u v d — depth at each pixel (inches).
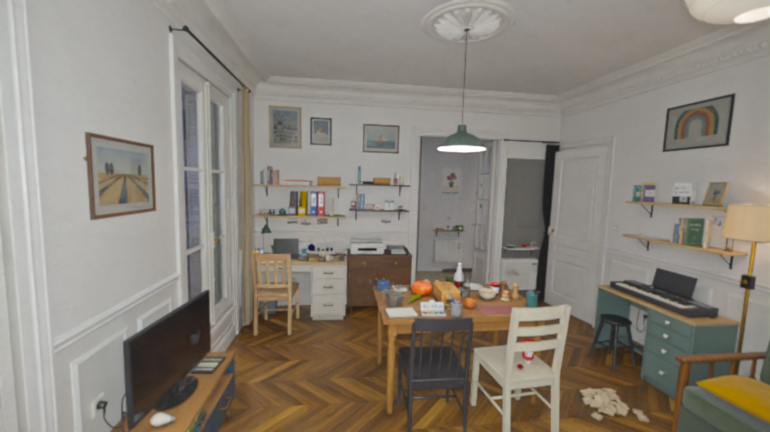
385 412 97.13
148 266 77.97
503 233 190.92
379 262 166.28
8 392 46.60
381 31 107.85
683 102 121.33
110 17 64.07
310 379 112.34
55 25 51.91
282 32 110.60
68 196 54.86
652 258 131.63
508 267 189.48
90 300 60.04
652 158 133.13
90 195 59.21
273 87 165.31
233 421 91.78
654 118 132.54
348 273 164.37
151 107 78.22
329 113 172.33
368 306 180.82
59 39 52.67
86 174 58.65
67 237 54.79
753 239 88.92
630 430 92.65
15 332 46.78
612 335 132.99
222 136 129.12
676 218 123.23
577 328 159.82
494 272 193.39
